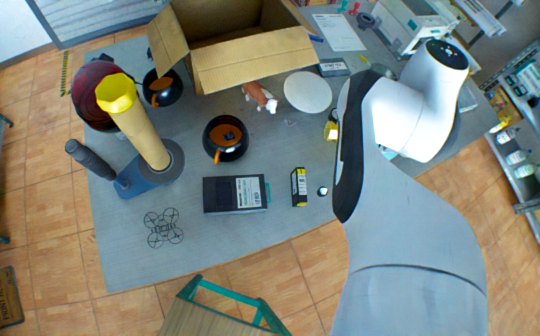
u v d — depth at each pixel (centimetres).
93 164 37.9
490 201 142.8
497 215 137.7
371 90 29.5
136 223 51.7
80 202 132.2
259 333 57.8
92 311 106.1
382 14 81.1
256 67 53.7
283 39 55.8
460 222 13.7
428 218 14.2
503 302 108.4
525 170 130.1
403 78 33.5
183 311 59.6
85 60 71.9
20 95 163.6
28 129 150.9
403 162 61.5
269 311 87.2
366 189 18.7
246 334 57.6
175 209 52.4
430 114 26.5
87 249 120.8
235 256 50.0
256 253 126.7
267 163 59.6
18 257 113.1
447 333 8.4
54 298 106.2
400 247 13.6
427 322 9.2
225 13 70.7
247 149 61.0
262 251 127.3
